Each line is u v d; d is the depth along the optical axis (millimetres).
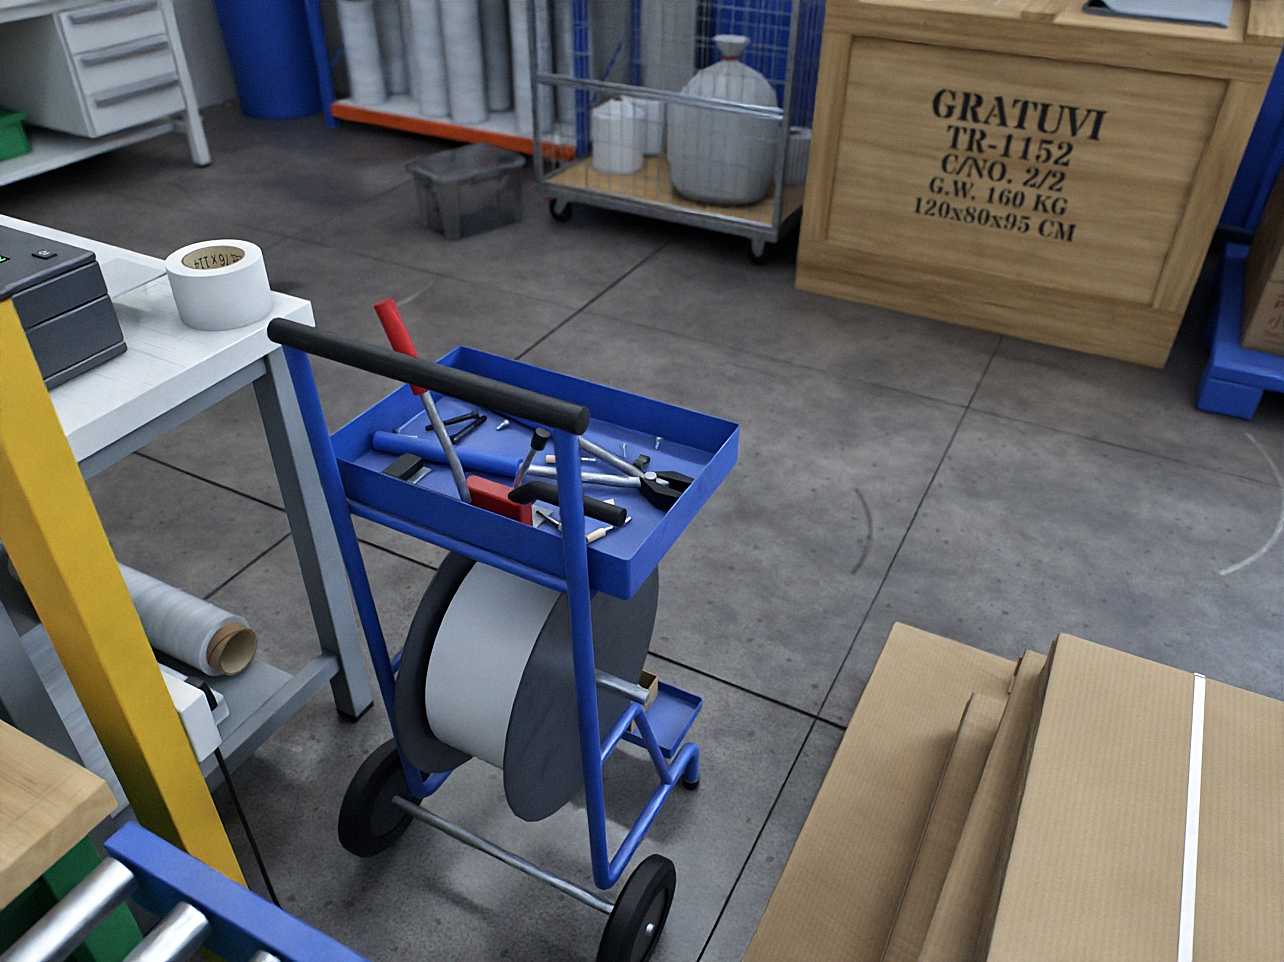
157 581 1769
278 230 3813
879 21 2862
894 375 2962
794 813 1717
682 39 4346
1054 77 2747
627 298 3366
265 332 1349
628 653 1514
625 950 1355
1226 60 2526
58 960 806
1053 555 2291
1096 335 3049
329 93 4778
